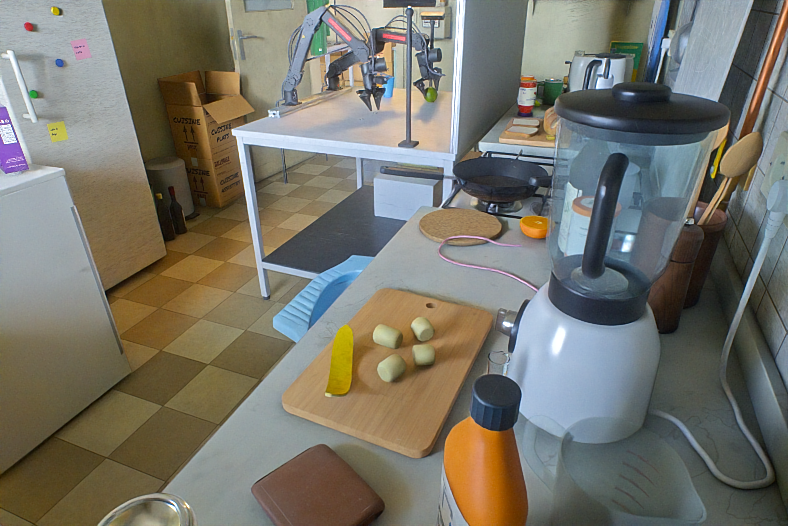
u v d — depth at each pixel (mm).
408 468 548
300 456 539
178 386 1934
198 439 1705
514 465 339
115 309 2404
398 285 885
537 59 3568
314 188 3843
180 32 3384
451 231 1056
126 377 1981
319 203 3574
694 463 551
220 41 3746
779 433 542
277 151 4094
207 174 3405
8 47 1885
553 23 3430
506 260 963
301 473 519
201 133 3265
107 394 1898
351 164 4362
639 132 408
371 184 3912
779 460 531
